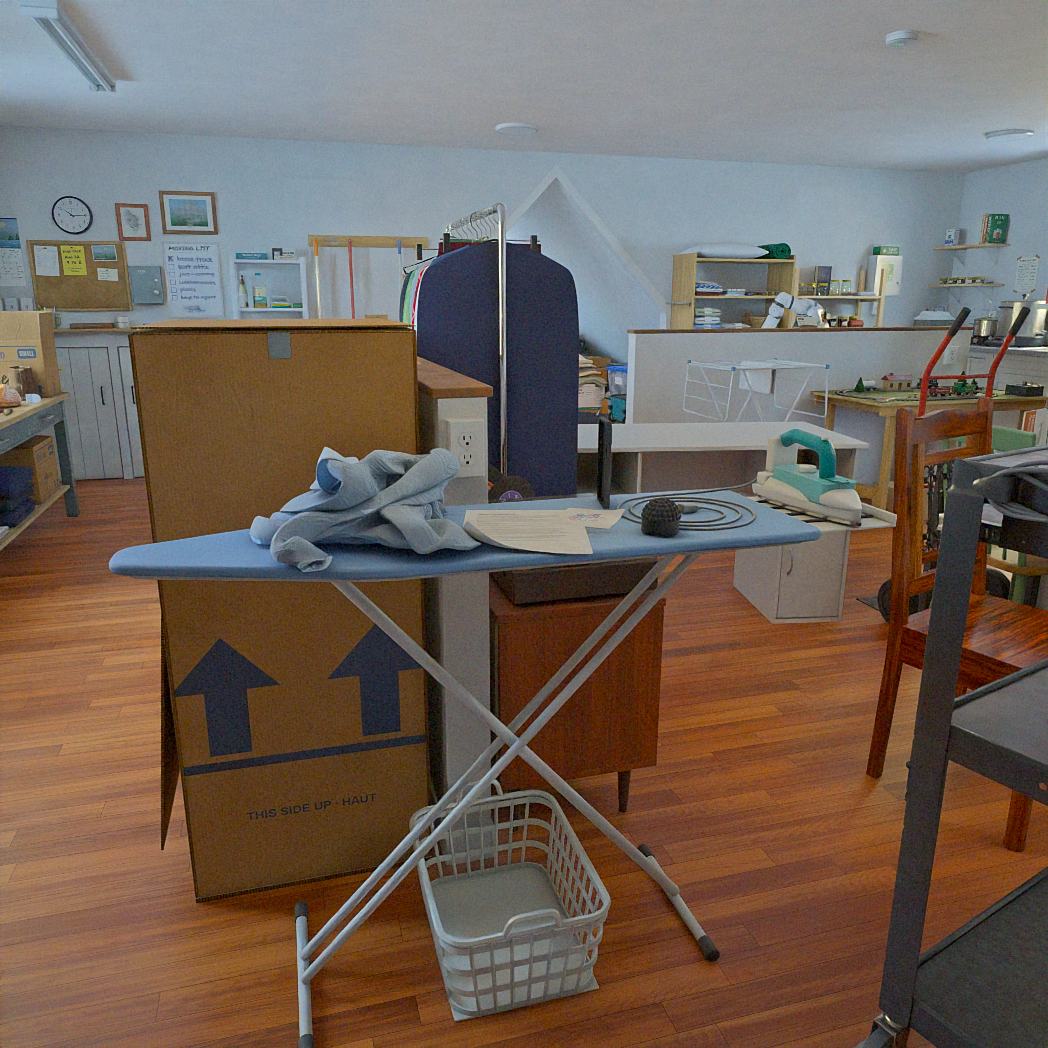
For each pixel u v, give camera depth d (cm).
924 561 216.0
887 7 316.2
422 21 332.4
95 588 374.8
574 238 712.0
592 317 863.3
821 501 154.3
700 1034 147.4
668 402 491.7
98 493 558.4
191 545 135.4
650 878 187.1
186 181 566.0
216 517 160.0
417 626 177.1
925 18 328.6
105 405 587.5
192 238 575.7
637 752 200.4
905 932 129.0
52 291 559.7
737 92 445.9
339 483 147.6
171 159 560.3
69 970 161.4
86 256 560.0
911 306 747.5
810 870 189.8
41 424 438.7
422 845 154.8
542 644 185.9
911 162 672.8
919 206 724.3
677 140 580.4
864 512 160.6
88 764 232.9
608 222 652.8
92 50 366.5
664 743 244.1
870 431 535.9
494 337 266.7
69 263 558.2
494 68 399.9
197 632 164.6
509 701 187.2
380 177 599.0
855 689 277.9
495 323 265.5
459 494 169.6
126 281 569.8
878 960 163.9
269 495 161.7
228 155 569.0
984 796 218.1
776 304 535.2
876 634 323.6
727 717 259.3
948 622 115.7
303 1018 147.7
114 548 435.0
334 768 180.1
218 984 158.1
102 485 582.5
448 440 163.2
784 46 365.0
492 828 186.6
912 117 506.9
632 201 653.8
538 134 559.5
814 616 335.1
